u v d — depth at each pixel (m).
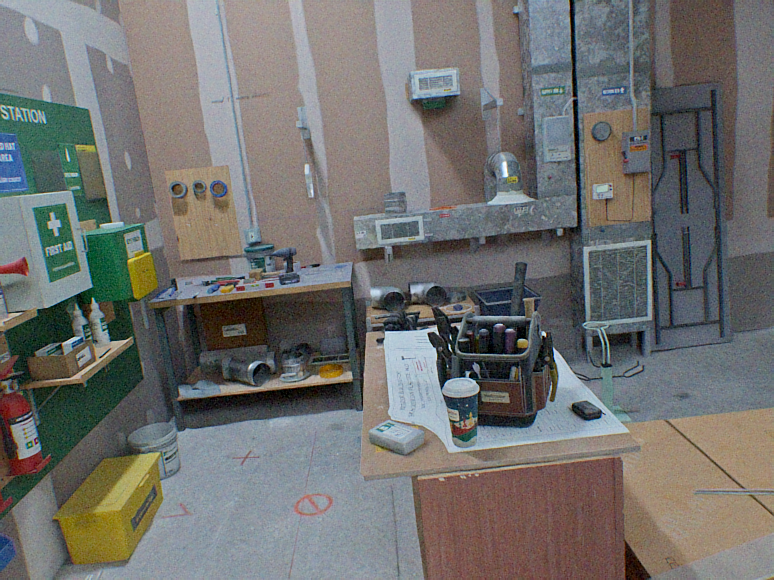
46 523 2.435
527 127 3.976
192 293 3.666
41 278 2.296
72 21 3.142
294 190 4.103
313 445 3.374
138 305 3.593
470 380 1.536
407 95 3.984
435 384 1.938
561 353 4.407
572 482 1.454
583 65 3.721
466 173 4.129
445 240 4.222
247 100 3.966
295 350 4.241
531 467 1.441
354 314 4.226
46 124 2.750
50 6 2.929
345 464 3.125
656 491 2.109
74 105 3.066
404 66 3.961
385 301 4.217
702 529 1.886
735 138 4.156
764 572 1.660
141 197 3.825
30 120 2.621
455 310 3.892
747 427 2.481
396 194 3.911
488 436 1.574
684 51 4.018
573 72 3.787
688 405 3.380
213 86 3.937
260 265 3.985
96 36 3.416
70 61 3.073
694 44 4.011
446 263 4.256
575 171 3.949
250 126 4.002
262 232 4.155
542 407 1.570
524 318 1.654
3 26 2.518
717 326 4.239
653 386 3.677
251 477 3.093
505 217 3.919
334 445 3.347
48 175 2.720
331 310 4.295
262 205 4.116
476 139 4.083
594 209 3.898
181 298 3.549
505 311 3.899
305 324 4.309
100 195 3.209
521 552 1.490
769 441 2.356
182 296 3.606
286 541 2.534
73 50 3.117
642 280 4.028
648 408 3.394
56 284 2.397
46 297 2.315
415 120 4.038
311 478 3.021
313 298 4.270
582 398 1.743
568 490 1.458
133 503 2.613
